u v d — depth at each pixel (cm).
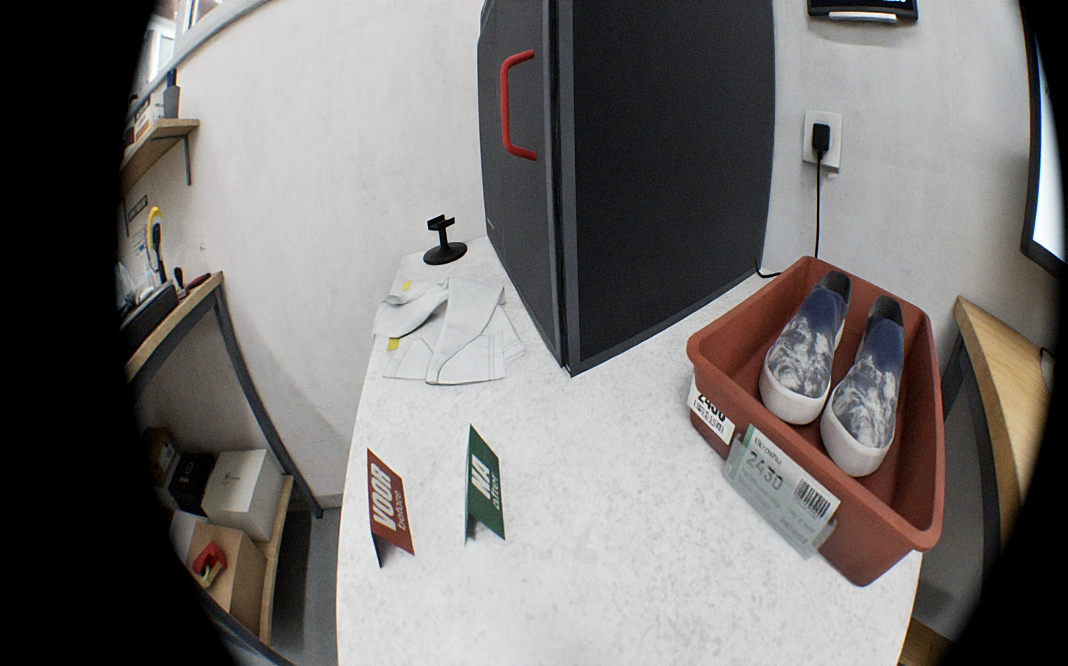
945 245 17.8
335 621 26.5
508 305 45.4
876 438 12.5
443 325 36.9
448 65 63.3
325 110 46.4
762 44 38.9
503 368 31.6
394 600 9.3
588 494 19.2
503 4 34.3
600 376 31.3
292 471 47.0
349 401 63.9
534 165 29.0
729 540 14.3
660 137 30.3
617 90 26.0
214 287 25.1
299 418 52.2
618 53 25.0
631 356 34.2
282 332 47.1
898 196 26.1
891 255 28.5
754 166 43.9
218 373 27.7
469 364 31.4
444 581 11.8
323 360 57.2
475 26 64.1
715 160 36.8
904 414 15.0
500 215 51.7
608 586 13.0
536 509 17.9
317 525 50.4
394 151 60.9
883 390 14.5
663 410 26.4
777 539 13.0
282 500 36.2
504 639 9.5
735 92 36.6
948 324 17.1
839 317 24.8
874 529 6.7
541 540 15.8
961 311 13.2
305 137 44.3
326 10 38.4
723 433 19.6
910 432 11.8
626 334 34.5
